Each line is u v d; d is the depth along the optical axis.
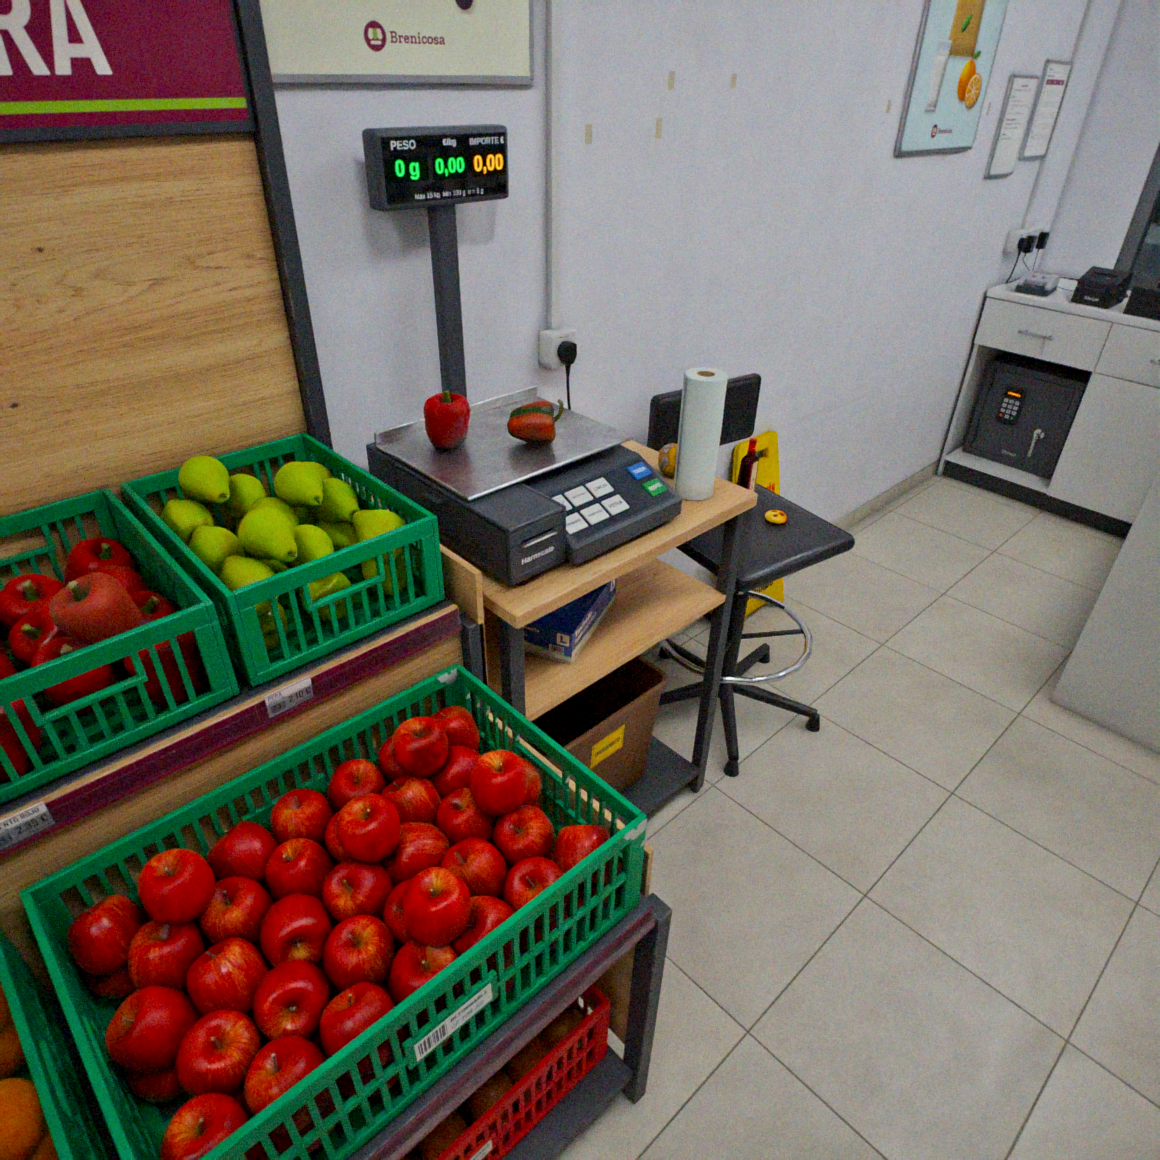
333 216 1.239
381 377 1.423
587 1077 1.326
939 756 2.149
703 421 1.411
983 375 3.501
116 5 0.912
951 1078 1.451
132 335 1.088
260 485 1.210
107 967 0.858
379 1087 0.791
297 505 1.142
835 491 2.994
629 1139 1.360
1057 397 3.257
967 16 2.231
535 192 1.484
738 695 2.346
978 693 2.374
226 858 0.944
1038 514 3.361
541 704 1.368
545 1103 1.248
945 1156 1.343
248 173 1.103
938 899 1.773
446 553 1.173
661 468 1.573
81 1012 0.792
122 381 1.104
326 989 0.831
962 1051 1.493
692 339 2.001
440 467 1.312
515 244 1.503
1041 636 2.621
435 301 1.380
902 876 1.823
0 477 1.049
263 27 1.019
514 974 0.894
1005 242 3.127
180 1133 0.696
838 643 2.569
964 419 3.568
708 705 1.846
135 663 0.867
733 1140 1.361
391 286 1.361
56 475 1.096
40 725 0.822
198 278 1.116
